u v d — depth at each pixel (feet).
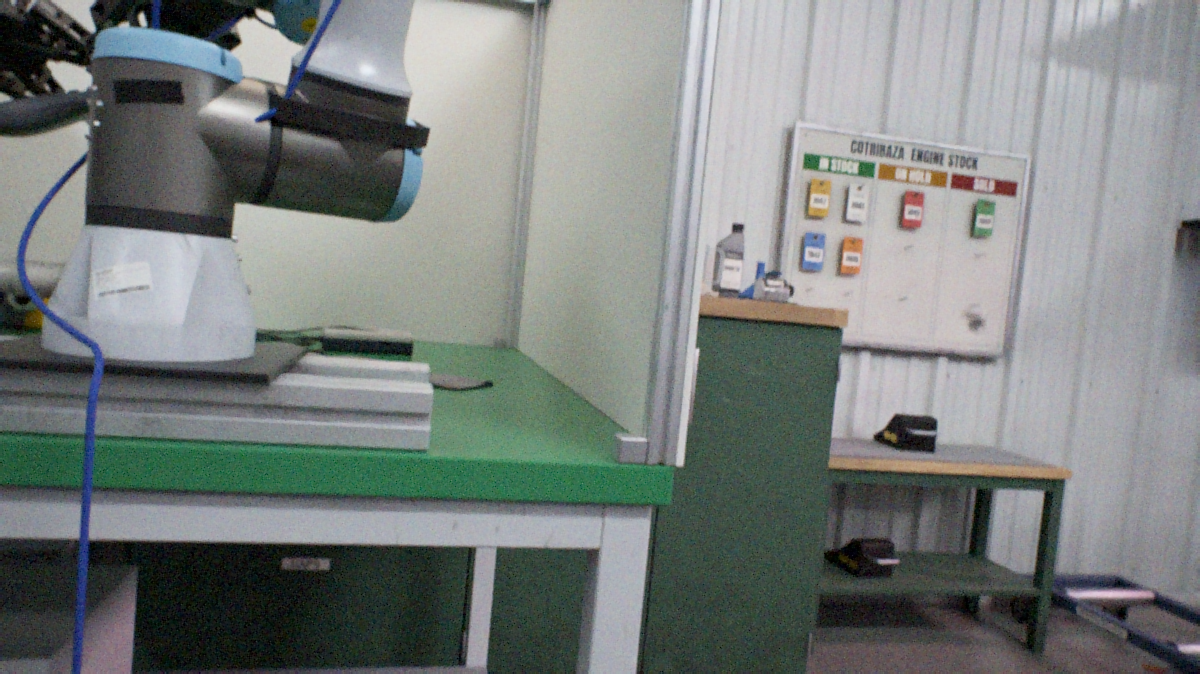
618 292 2.359
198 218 1.681
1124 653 7.340
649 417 1.754
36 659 2.423
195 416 1.576
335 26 1.823
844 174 7.520
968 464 6.871
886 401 7.908
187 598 4.715
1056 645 7.381
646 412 1.780
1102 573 8.596
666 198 1.756
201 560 4.716
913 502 8.079
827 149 7.467
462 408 2.277
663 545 5.308
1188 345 8.636
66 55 2.724
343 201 1.933
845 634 7.187
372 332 3.526
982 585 7.096
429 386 1.748
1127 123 8.272
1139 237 8.403
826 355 5.451
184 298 1.633
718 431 5.329
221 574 4.745
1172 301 8.551
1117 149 8.192
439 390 2.590
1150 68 8.280
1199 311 8.611
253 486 1.569
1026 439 8.274
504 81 4.379
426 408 1.670
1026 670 6.780
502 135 4.398
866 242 7.618
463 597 5.056
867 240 7.620
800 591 5.542
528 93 4.347
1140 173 8.349
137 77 1.600
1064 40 8.048
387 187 1.964
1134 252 8.406
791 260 7.474
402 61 1.934
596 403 2.520
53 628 2.622
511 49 4.374
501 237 4.438
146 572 4.658
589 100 3.004
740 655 5.483
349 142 1.864
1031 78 8.001
